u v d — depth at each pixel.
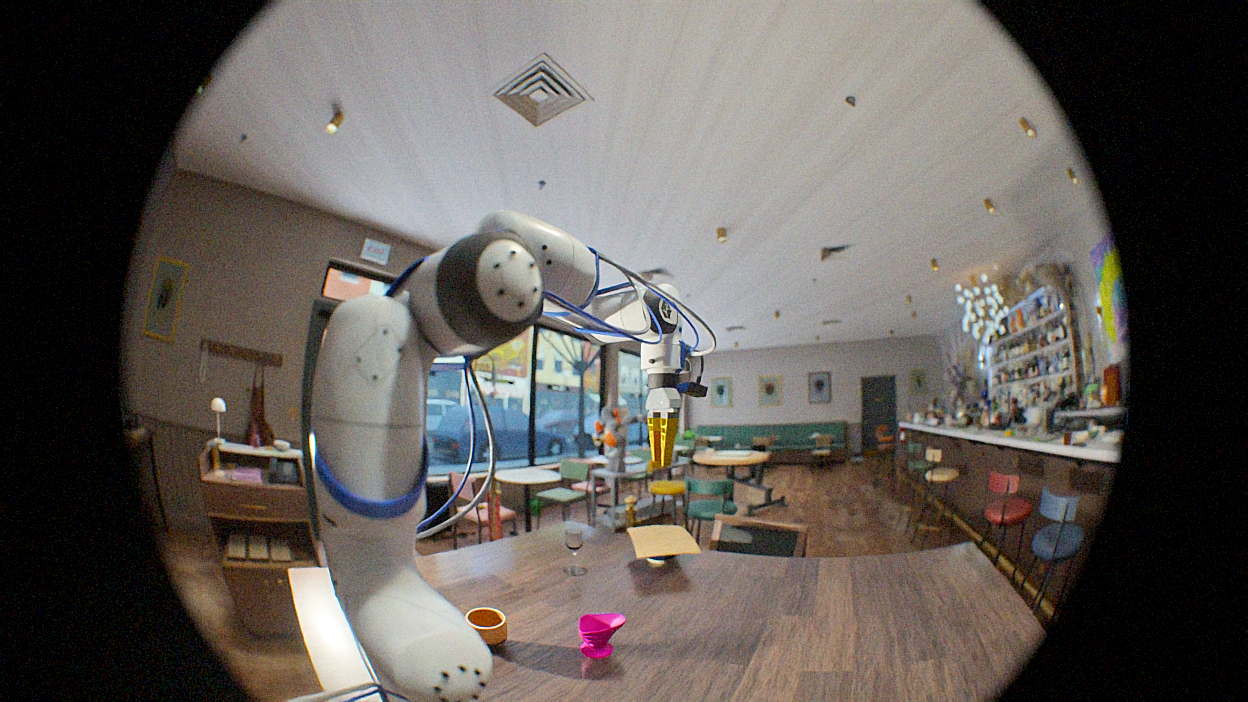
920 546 1.842
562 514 3.884
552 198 2.572
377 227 2.605
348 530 0.168
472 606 0.644
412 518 0.212
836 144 1.605
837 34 0.758
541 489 4.549
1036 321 1.676
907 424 3.749
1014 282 2.296
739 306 5.395
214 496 0.451
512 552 1.056
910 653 0.265
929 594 0.427
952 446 2.382
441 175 2.066
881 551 2.067
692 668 0.456
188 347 0.778
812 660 0.392
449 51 0.984
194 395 0.830
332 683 0.168
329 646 0.262
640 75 1.334
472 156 1.922
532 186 2.381
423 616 0.159
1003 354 2.712
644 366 0.683
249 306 1.430
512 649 0.497
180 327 0.670
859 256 3.143
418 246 3.110
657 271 4.472
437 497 2.810
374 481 0.184
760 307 5.381
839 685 0.283
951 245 2.303
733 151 1.919
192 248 0.684
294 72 0.536
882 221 2.350
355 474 0.175
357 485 0.174
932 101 0.846
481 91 1.342
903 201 1.952
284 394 1.770
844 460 6.784
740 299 5.044
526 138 1.823
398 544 0.234
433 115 1.436
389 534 0.192
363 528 0.173
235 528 0.643
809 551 2.526
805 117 1.451
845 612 0.529
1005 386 2.689
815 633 0.486
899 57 0.692
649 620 0.665
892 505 3.169
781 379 8.430
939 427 2.657
